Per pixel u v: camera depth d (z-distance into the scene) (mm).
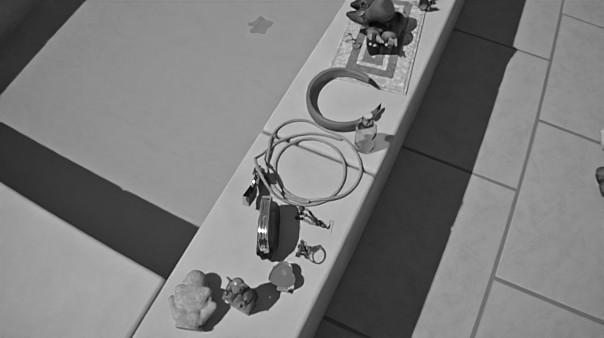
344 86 952
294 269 764
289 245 786
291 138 898
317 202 817
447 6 1057
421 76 958
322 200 815
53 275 785
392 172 1433
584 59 1617
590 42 1659
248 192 808
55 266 793
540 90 1555
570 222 1304
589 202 1331
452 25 1624
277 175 857
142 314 744
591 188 1353
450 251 1292
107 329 731
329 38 1025
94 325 736
